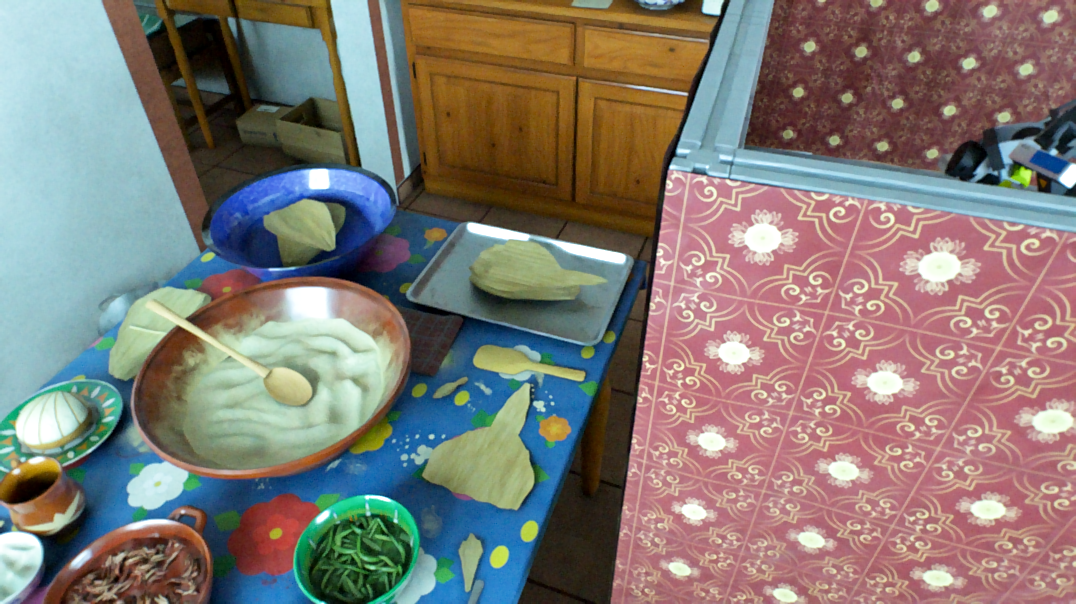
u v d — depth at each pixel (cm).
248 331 120.0
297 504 102.7
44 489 100.7
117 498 103.7
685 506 69.6
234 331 118.7
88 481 106.0
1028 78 151.7
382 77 267.0
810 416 57.4
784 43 163.1
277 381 110.3
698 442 63.1
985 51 151.3
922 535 61.5
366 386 111.9
